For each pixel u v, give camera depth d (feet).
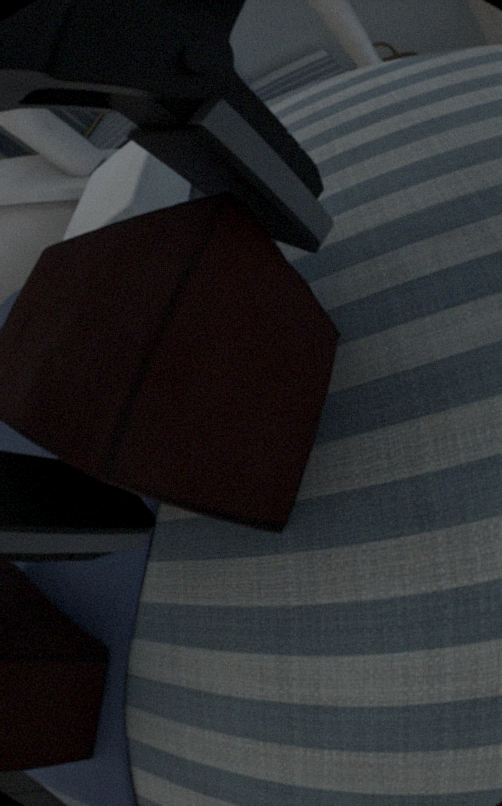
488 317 0.262
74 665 0.299
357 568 0.255
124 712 0.307
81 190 0.851
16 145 1.513
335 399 0.313
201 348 0.201
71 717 0.285
